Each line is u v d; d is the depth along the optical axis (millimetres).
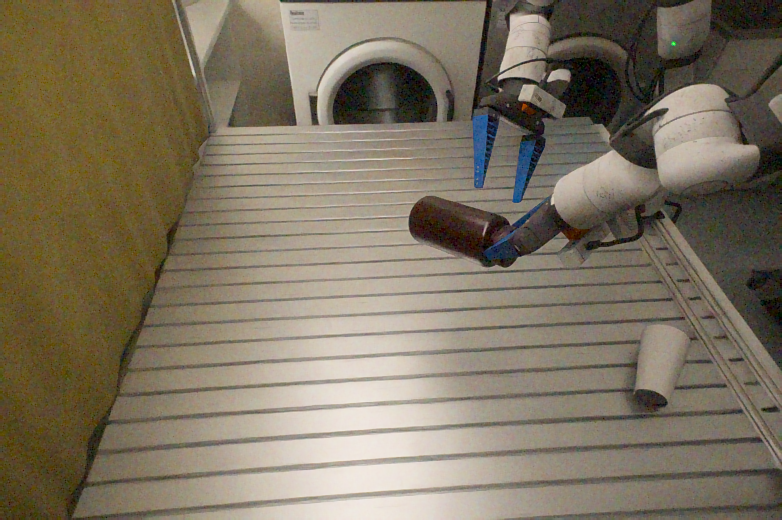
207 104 1631
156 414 963
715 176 465
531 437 937
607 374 1034
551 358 1060
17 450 737
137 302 1119
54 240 843
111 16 1054
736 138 468
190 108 1540
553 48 1830
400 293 1189
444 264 1254
